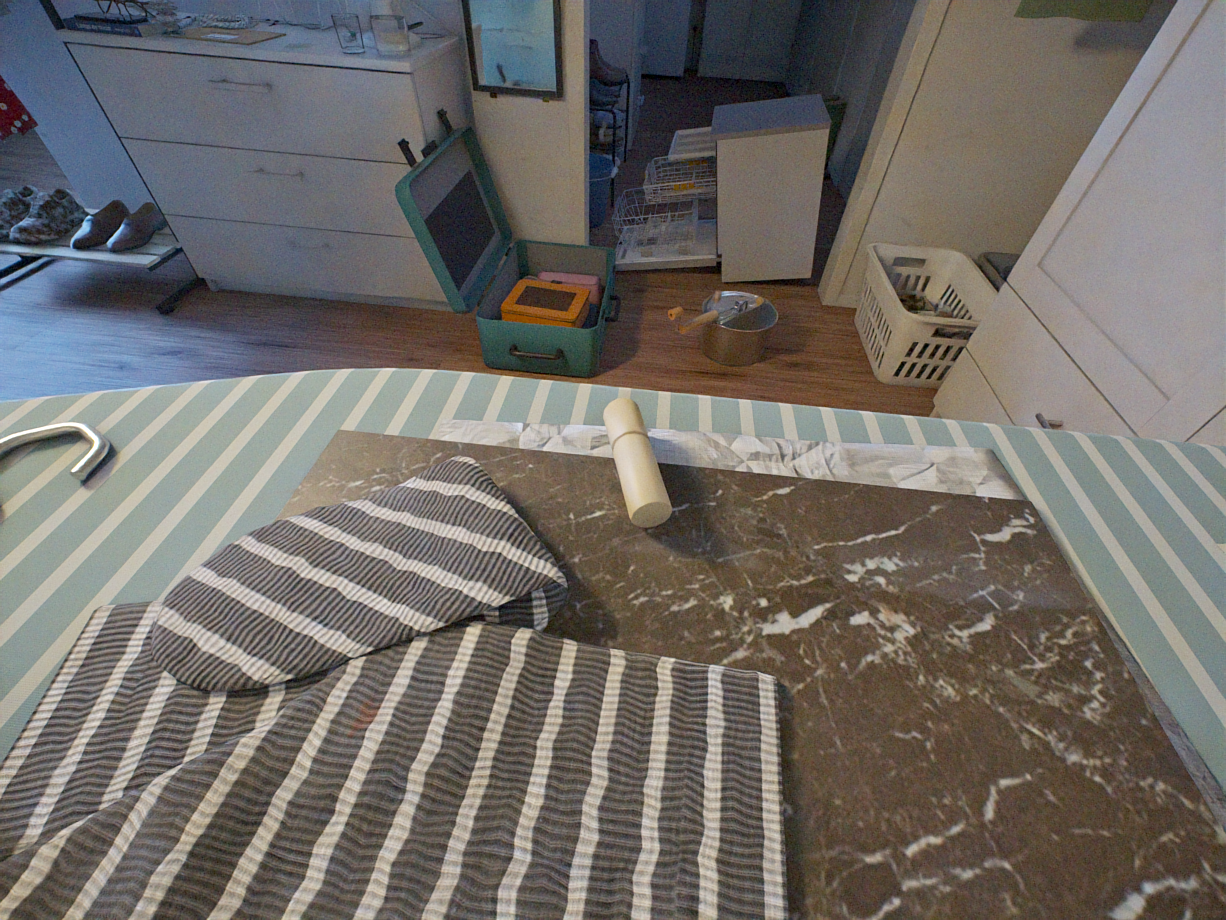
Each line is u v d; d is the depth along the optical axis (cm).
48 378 157.1
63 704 16.6
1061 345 111.5
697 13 477.1
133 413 26.2
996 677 18.6
